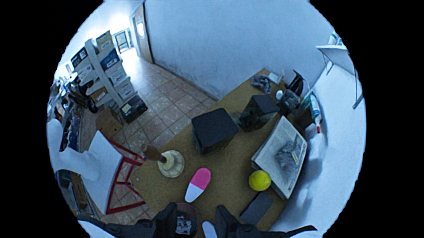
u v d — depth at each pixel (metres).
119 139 1.111
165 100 1.556
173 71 1.958
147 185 0.210
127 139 1.134
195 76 1.564
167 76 1.971
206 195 0.215
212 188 0.226
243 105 0.391
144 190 0.200
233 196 0.215
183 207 0.164
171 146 0.281
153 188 0.209
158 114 1.396
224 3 0.391
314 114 0.222
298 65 0.440
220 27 0.669
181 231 0.113
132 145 1.098
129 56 3.448
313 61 0.296
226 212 0.054
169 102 1.535
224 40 0.776
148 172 0.231
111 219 0.405
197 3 0.489
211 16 0.596
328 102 0.202
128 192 0.760
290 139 0.279
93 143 0.317
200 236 0.144
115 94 1.128
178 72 1.846
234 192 0.221
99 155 0.294
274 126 0.347
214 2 0.418
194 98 1.613
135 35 1.982
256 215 0.168
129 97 1.443
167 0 0.506
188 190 0.200
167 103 1.521
